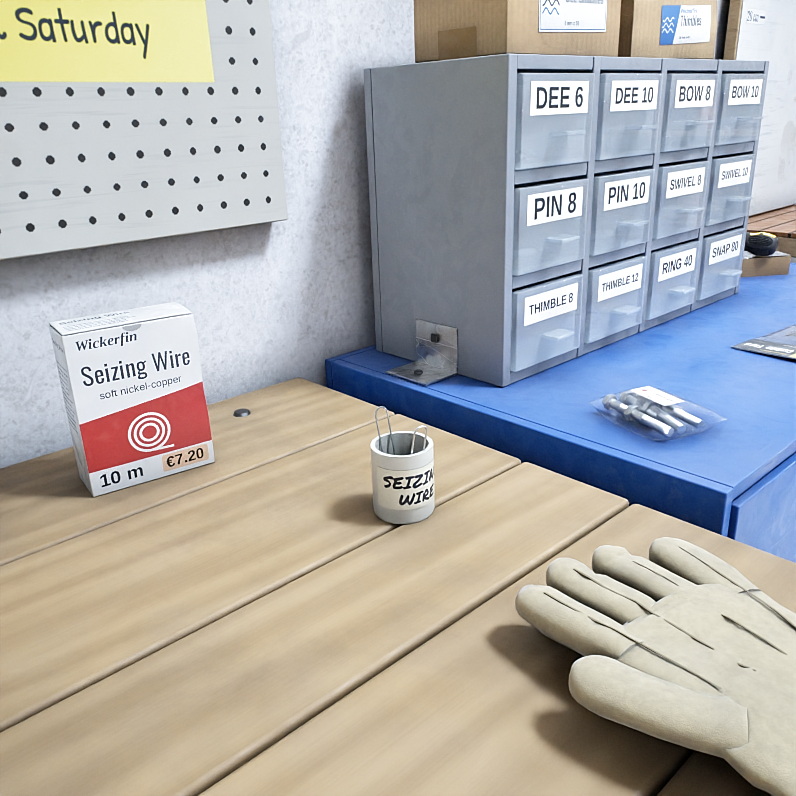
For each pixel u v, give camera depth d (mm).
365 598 440
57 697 376
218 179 690
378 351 863
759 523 573
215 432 683
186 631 420
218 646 405
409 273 789
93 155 611
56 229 605
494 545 489
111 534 519
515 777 320
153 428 583
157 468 595
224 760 334
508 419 660
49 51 571
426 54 746
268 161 722
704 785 313
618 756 328
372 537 507
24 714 366
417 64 706
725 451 585
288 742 342
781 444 594
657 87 786
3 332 619
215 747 340
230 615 430
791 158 1527
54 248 607
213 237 728
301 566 474
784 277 1143
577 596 393
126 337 552
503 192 671
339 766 328
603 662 336
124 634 417
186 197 673
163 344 570
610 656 345
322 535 508
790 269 1194
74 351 534
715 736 298
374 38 802
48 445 667
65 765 334
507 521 516
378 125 765
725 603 370
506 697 363
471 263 721
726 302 1015
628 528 503
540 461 643
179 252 708
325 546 495
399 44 827
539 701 360
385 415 708
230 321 763
